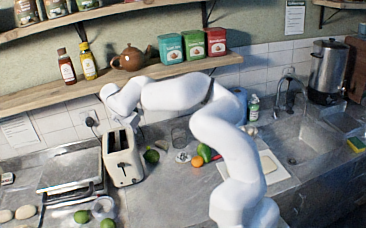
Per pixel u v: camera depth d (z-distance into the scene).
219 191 0.518
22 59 0.952
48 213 0.935
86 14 0.767
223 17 1.166
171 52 1.001
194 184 1.049
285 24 1.284
